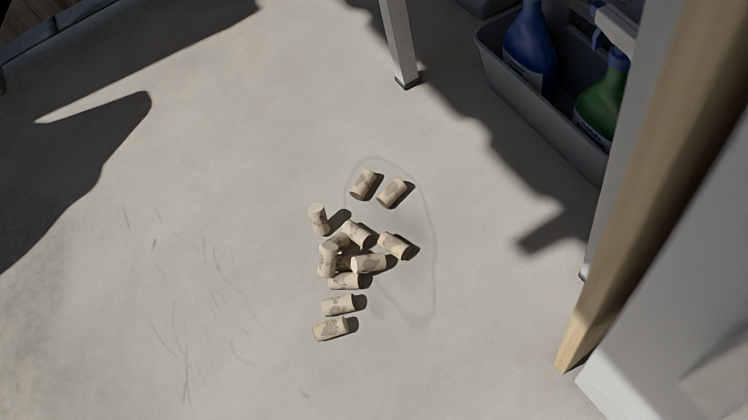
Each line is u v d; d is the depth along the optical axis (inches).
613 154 17.09
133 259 25.81
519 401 24.07
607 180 18.52
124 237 26.42
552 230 28.28
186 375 23.14
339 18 35.54
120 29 35.35
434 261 27.07
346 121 30.99
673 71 6.35
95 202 27.39
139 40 34.64
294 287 25.90
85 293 24.52
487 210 28.62
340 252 26.98
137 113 30.94
